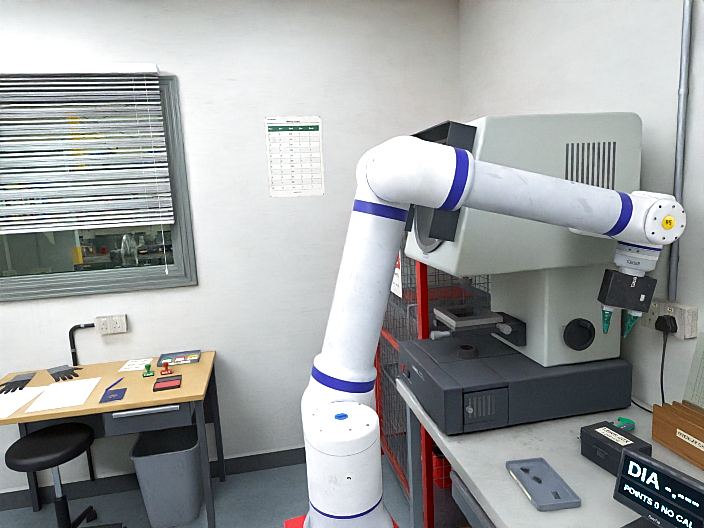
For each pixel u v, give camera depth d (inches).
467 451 48.85
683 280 51.03
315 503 37.14
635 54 54.90
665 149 51.93
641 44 53.95
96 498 97.90
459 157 35.62
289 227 98.44
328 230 100.10
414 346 64.59
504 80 83.52
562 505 39.41
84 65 84.09
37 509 94.61
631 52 55.44
